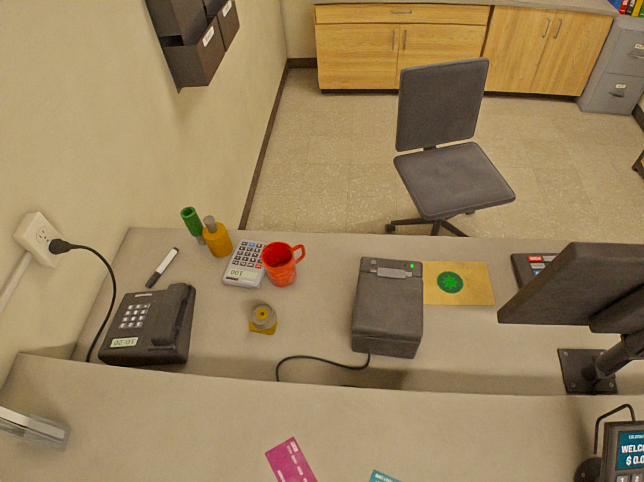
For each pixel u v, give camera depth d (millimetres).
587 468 537
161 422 632
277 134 2812
